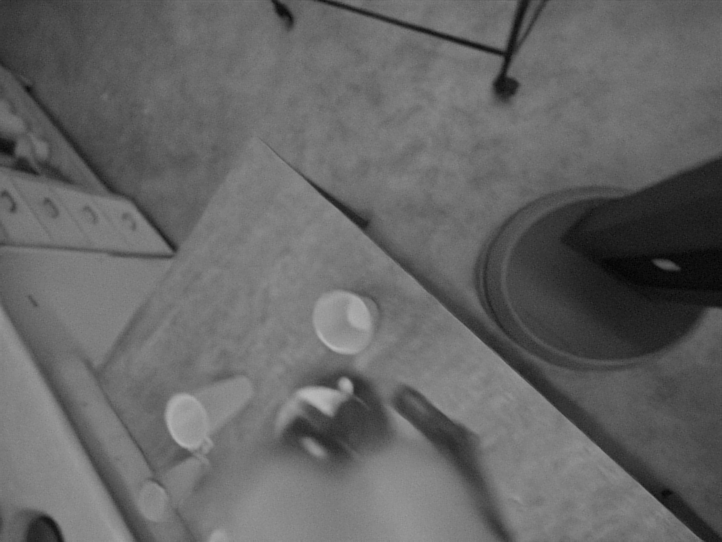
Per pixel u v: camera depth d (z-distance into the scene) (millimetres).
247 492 72
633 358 814
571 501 410
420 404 173
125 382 722
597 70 1059
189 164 1723
